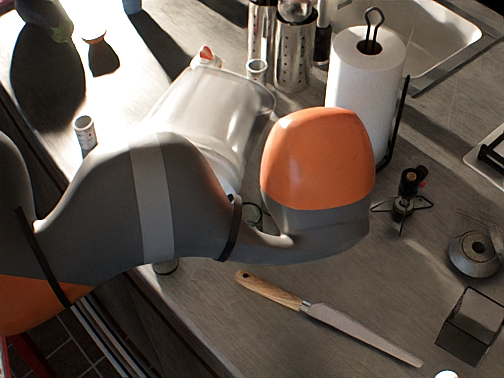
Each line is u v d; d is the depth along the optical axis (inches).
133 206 21.61
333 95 41.03
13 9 52.64
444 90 53.02
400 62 39.21
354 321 37.71
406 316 39.00
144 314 49.67
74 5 53.89
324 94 50.31
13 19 51.57
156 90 47.78
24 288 19.51
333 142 24.87
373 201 44.25
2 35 49.83
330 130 24.88
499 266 41.65
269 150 25.64
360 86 39.22
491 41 58.82
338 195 25.70
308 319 37.72
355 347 37.09
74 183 21.58
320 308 37.84
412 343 37.89
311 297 38.71
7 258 19.13
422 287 40.52
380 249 41.83
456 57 56.16
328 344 36.91
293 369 35.50
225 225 24.08
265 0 48.58
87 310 72.20
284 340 36.56
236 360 35.16
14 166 20.53
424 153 47.98
